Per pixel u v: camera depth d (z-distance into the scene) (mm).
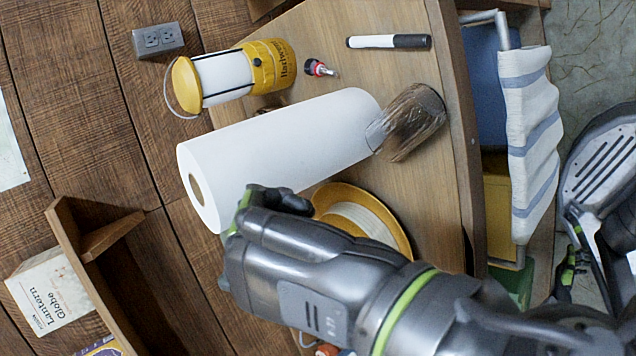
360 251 149
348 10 439
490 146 1022
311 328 159
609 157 685
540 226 966
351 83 495
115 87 629
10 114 492
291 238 157
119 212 654
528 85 406
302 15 516
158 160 705
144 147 682
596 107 844
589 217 777
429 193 459
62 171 571
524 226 433
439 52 361
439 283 127
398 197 512
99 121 614
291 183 386
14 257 508
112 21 604
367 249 150
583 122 895
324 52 513
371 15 413
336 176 619
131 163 666
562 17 822
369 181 552
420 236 505
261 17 710
